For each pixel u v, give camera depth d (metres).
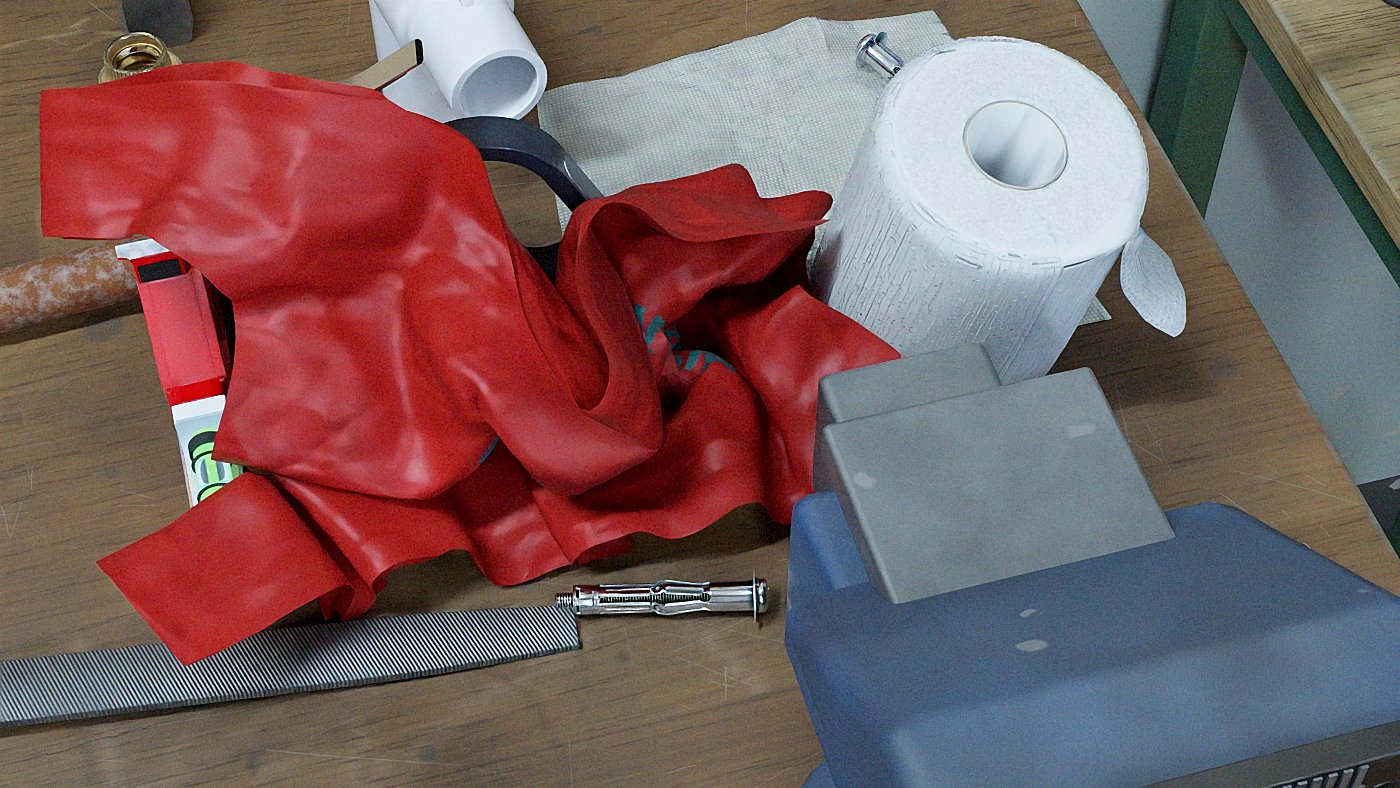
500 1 0.724
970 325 0.639
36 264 0.712
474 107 0.727
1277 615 0.470
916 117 0.629
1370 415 1.593
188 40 0.809
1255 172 1.342
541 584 0.663
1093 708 0.450
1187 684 0.454
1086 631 0.480
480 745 0.629
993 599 0.509
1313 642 0.460
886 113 0.629
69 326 0.726
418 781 0.622
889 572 0.523
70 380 0.712
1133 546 0.528
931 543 0.528
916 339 0.655
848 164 0.770
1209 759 0.443
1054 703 0.451
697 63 0.801
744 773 0.623
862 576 0.542
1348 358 1.528
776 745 0.628
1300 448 0.694
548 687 0.640
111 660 0.635
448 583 0.663
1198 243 0.748
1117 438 0.548
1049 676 0.459
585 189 0.670
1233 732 0.447
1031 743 0.445
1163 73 1.218
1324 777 0.438
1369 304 1.484
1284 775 0.436
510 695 0.639
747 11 0.821
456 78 0.705
